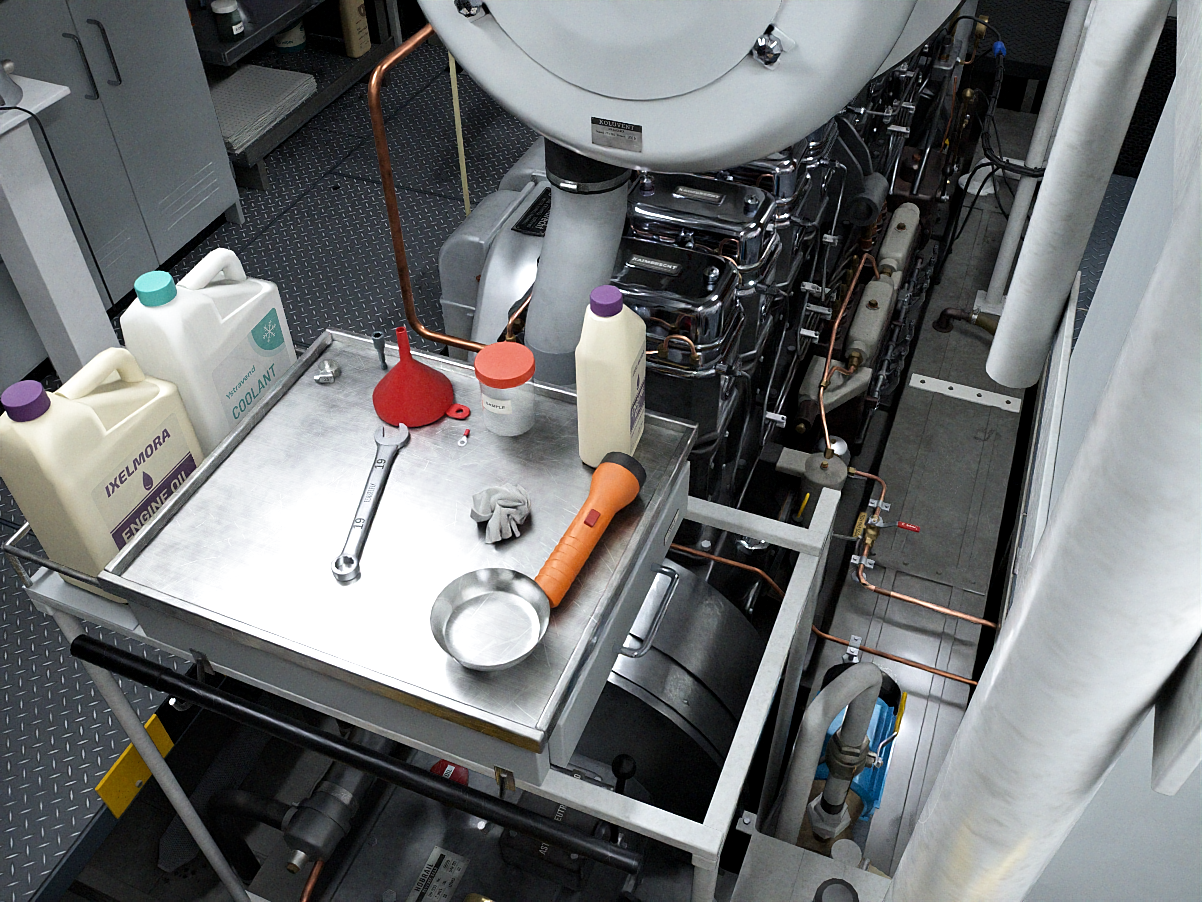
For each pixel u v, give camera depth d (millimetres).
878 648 2099
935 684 2032
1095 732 266
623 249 1909
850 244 2983
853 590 2202
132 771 1746
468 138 3271
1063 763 278
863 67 1081
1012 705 278
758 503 2323
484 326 2067
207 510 1207
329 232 2909
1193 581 222
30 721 1831
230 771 2180
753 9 1050
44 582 1265
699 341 1837
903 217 2736
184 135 2617
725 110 1142
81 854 1685
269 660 1120
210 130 2700
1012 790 295
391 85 3537
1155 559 221
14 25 2085
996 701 285
